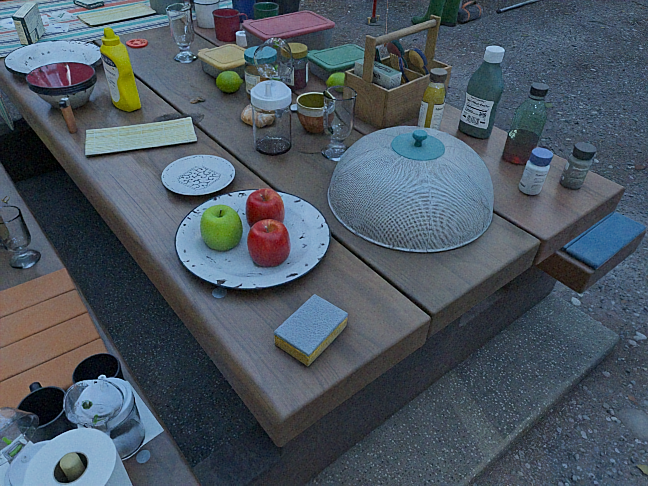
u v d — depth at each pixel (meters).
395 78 1.218
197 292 0.848
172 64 1.550
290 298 0.843
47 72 1.339
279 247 0.863
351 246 0.946
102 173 1.103
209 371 1.690
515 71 3.855
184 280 0.868
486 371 1.719
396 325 0.805
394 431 1.547
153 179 1.091
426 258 0.925
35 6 1.622
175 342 1.775
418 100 1.303
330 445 1.384
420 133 0.958
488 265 0.915
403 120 1.305
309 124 1.228
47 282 1.259
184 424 1.547
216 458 1.219
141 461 0.949
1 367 1.075
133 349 1.749
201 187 1.055
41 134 1.281
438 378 1.674
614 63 4.006
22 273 1.306
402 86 1.229
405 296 0.868
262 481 1.228
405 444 1.517
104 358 1.026
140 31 1.748
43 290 1.239
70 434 0.675
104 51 1.226
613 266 1.476
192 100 1.366
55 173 2.531
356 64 1.271
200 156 1.128
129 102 1.292
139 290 1.956
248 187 1.078
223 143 1.212
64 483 0.628
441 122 1.318
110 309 1.881
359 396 1.331
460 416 1.591
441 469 1.465
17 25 1.571
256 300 0.837
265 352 0.760
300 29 1.553
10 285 1.274
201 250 0.912
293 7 2.422
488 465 1.519
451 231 0.922
